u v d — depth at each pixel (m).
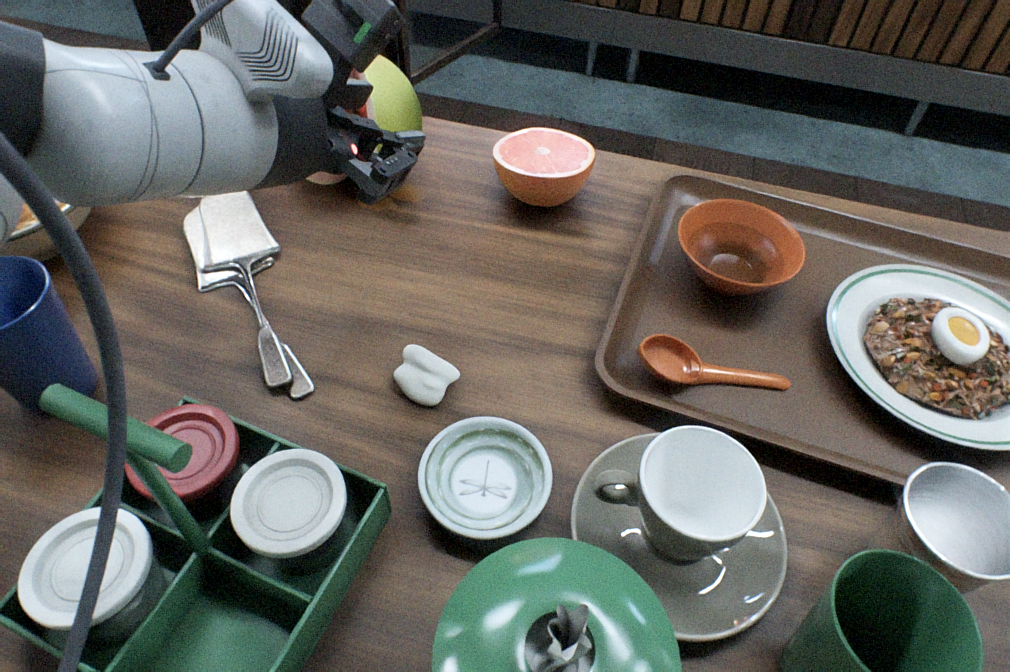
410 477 0.514
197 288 0.628
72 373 0.519
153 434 0.318
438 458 0.509
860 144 2.142
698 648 0.443
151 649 0.413
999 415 0.553
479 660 0.322
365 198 0.441
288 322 0.606
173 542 0.452
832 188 1.990
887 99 2.323
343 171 0.438
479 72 2.323
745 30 2.039
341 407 0.551
